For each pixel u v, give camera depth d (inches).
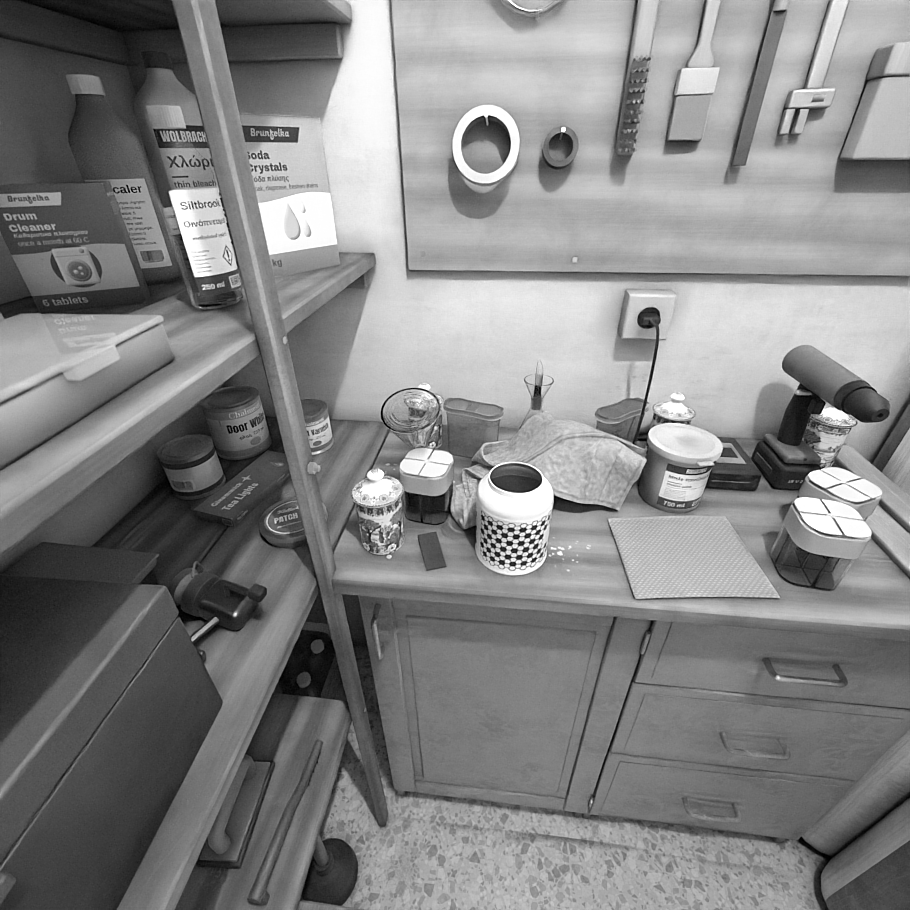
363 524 26.81
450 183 30.69
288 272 27.99
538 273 33.70
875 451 38.26
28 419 11.09
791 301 32.84
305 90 29.35
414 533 29.36
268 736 32.66
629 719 33.37
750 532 29.11
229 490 32.20
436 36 26.77
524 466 26.44
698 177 29.01
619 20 25.56
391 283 35.25
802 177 28.43
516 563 25.80
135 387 14.39
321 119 30.09
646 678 30.57
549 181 30.01
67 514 27.19
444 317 36.21
